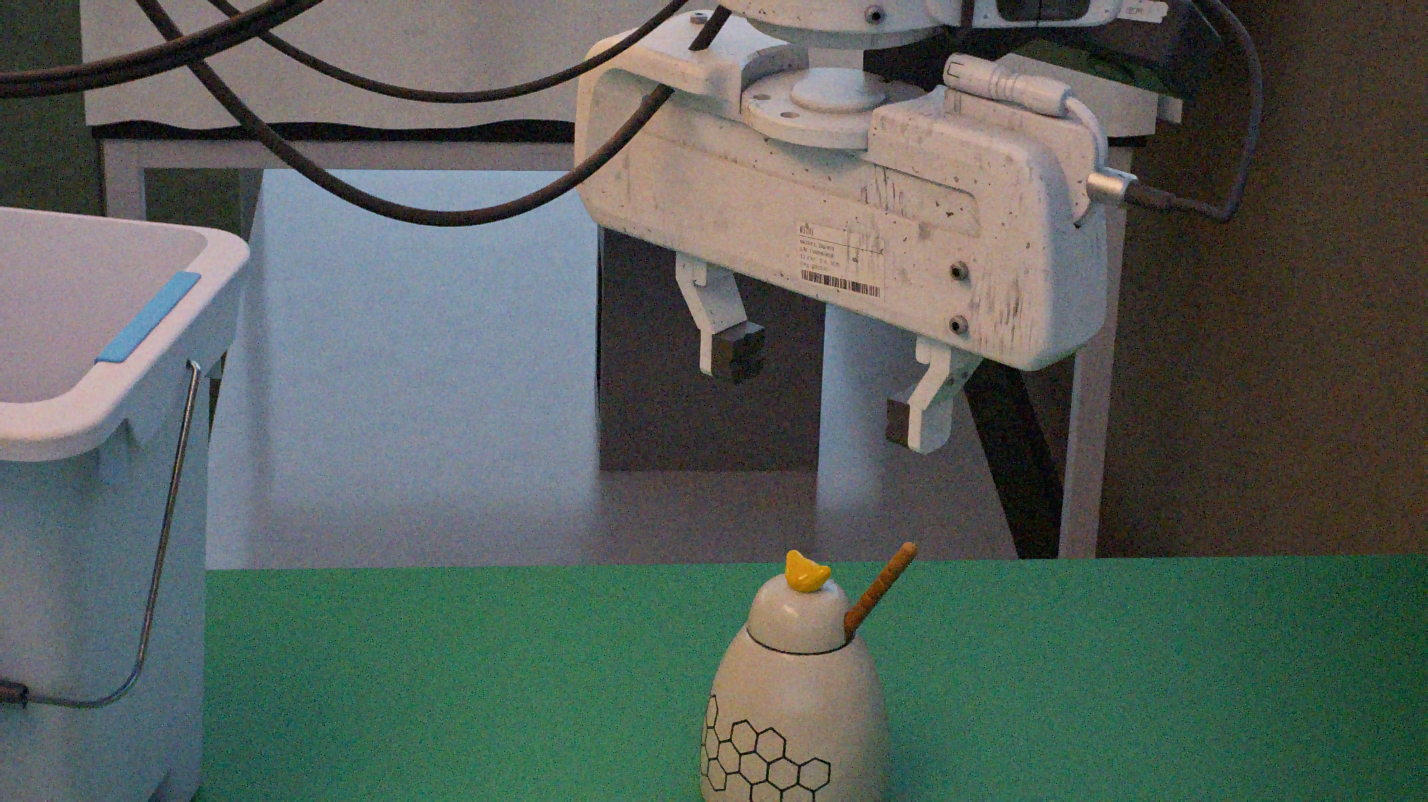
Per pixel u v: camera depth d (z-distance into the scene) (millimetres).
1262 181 3053
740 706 1770
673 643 1991
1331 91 2798
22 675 1565
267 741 1864
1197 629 2029
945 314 994
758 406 3596
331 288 4094
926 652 1990
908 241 995
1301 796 1843
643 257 3510
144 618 1560
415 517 3493
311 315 4009
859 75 1041
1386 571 2113
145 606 1660
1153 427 3563
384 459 3627
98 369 1527
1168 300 3484
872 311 1015
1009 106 972
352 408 3753
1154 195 947
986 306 982
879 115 988
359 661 1956
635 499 3552
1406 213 2565
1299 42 2911
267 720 1887
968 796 1832
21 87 861
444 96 1005
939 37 1035
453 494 3549
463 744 1868
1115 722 1916
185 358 1589
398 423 3718
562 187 1028
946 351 1009
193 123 2875
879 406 3807
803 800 1771
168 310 1593
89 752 1607
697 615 2026
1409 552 2554
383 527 3468
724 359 1077
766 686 1761
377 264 4175
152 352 1549
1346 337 2747
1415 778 1866
